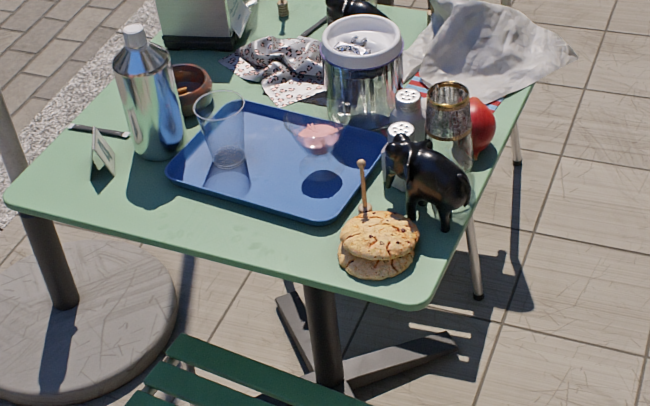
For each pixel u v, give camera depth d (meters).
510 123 1.639
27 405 2.234
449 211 1.436
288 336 2.328
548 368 2.201
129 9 3.474
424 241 1.456
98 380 2.217
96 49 3.304
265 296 2.426
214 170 1.609
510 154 2.738
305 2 1.969
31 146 2.945
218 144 1.569
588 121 2.815
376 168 1.584
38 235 2.184
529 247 2.477
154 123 1.588
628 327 2.268
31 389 2.212
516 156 2.674
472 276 2.325
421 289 1.387
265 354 2.294
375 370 2.177
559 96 2.909
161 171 1.623
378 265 1.405
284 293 2.428
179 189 1.586
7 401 2.261
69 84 3.164
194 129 1.698
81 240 2.551
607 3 3.244
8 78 3.219
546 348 2.242
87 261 2.468
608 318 2.292
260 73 1.776
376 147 1.617
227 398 1.664
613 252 2.440
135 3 3.500
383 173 1.546
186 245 1.491
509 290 2.376
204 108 1.726
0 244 2.643
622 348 2.227
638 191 2.589
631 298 2.330
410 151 1.422
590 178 2.640
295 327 2.295
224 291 2.451
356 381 2.169
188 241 1.497
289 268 1.438
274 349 2.303
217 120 1.531
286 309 2.347
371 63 1.560
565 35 3.133
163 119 1.590
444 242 1.451
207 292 2.453
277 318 2.371
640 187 2.600
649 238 2.464
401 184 1.529
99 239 2.550
